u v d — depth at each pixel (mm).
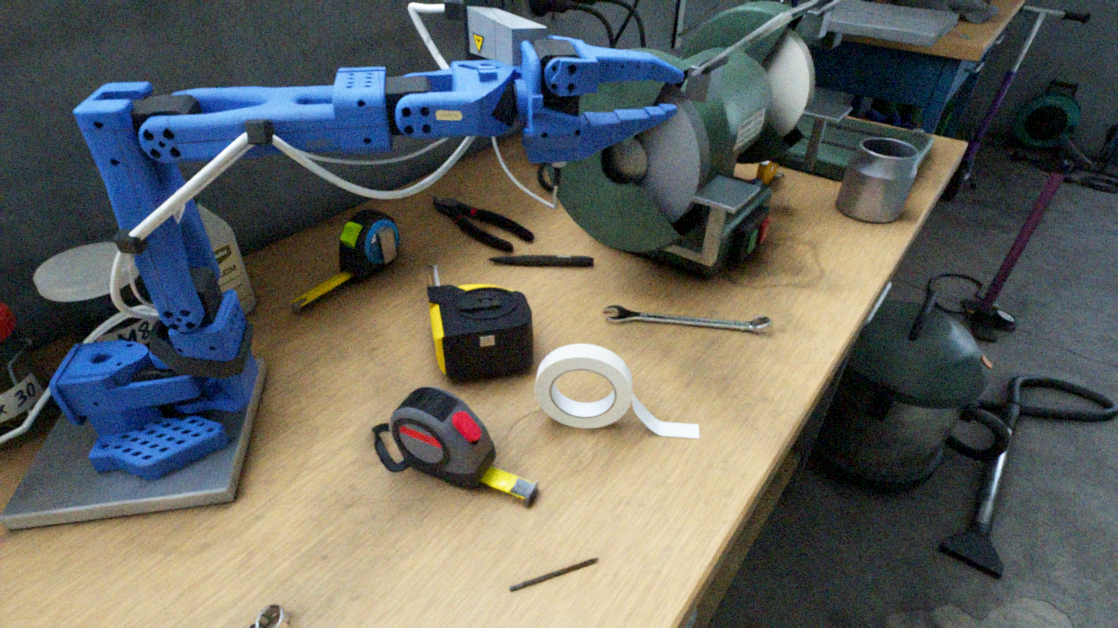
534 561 416
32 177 540
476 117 357
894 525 1501
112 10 540
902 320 1403
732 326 616
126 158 339
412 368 567
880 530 1490
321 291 644
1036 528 1500
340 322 619
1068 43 3206
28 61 508
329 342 595
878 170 762
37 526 430
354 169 808
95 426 449
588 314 636
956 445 1653
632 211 593
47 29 510
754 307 650
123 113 328
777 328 622
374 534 431
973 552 1423
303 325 615
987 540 1431
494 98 359
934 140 1030
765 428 515
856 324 630
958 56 1734
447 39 848
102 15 535
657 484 468
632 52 378
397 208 813
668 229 578
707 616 1152
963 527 1500
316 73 714
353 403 531
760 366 576
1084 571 1412
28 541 423
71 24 521
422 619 384
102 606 388
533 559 418
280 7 653
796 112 740
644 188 588
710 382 558
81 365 433
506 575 408
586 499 456
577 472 476
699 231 660
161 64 586
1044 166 3219
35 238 559
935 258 2486
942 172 929
